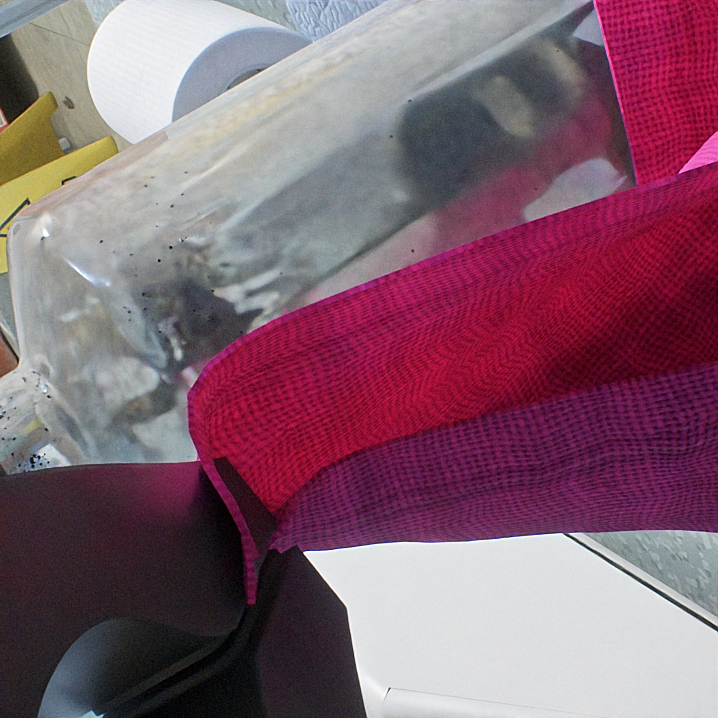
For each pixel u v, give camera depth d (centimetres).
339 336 15.0
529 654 38.1
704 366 15.4
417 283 14.6
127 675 13.6
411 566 42.4
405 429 17.8
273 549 15.8
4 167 448.3
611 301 19.3
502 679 37.8
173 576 13.5
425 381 17.0
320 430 16.2
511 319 17.1
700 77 21.3
